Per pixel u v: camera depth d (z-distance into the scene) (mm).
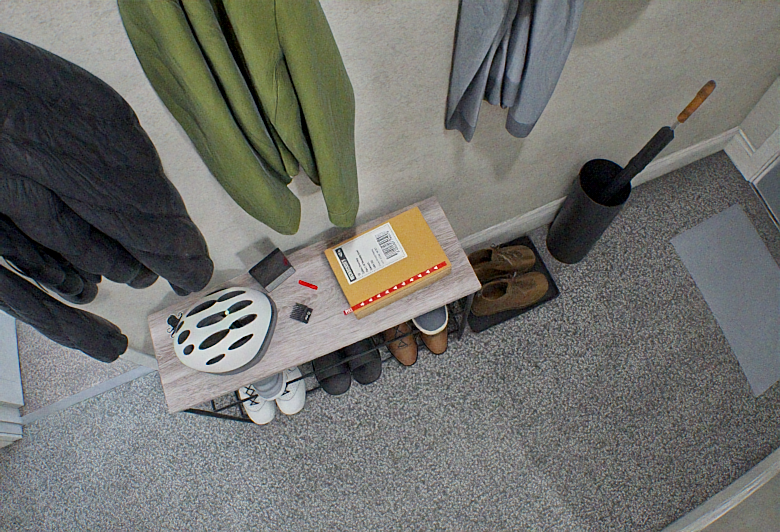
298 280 1171
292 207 875
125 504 1565
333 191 779
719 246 1656
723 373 1499
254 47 509
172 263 775
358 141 935
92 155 573
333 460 1563
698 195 1747
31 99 466
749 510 1115
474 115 869
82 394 1730
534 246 1725
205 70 531
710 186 1755
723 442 1416
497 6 586
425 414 1586
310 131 662
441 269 1080
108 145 591
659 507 1377
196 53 505
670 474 1410
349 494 1519
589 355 1589
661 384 1521
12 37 425
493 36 645
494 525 1434
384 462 1545
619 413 1508
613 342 1594
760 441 1392
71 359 1790
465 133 950
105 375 1750
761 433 1401
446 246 1161
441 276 1117
